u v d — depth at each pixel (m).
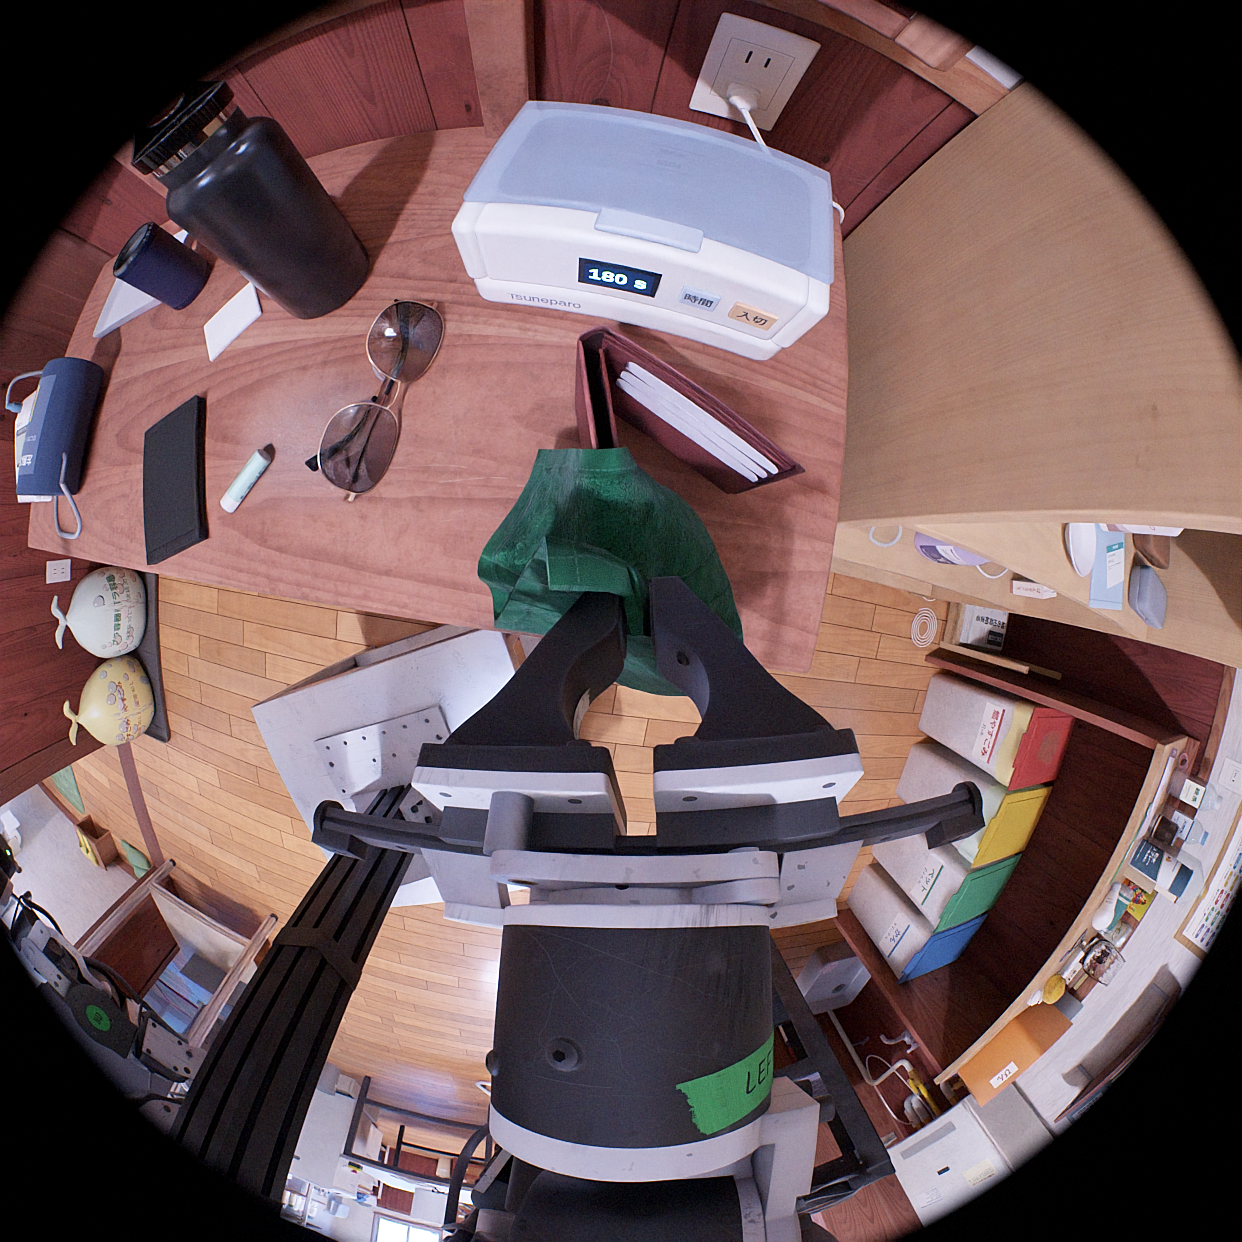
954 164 0.115
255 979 0.192
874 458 0.289
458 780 0.086
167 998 1.180
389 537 0.253
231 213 0.085
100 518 0.214
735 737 0.096
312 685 0.542
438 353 0.238
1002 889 0.827
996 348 0.152
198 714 0.975
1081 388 0.099
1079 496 0.114
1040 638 0.993
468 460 0.251
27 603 0.424
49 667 0.536
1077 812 0.690
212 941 0.861
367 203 0.206
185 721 0.973
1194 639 0.225
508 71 0.123
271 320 0.216
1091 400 0.095
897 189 0.191
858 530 0.619
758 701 0.102
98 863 0.835
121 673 0.782
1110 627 0.436
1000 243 0.116
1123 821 0.500
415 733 0.554
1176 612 0.272
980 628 1.038
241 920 1.097
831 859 0.081
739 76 0.126
